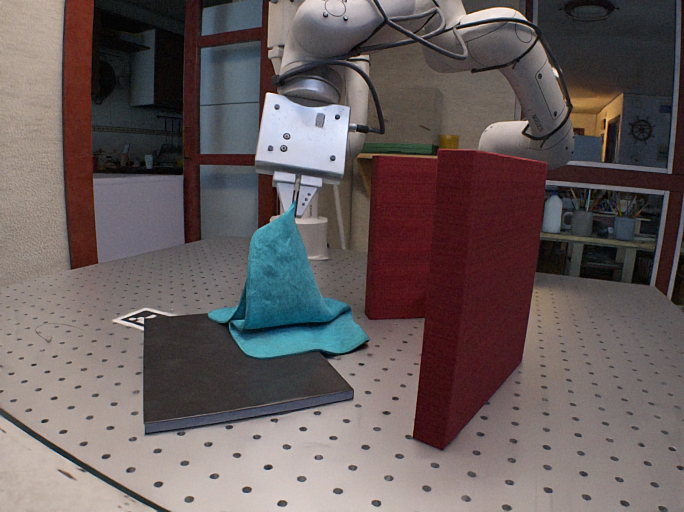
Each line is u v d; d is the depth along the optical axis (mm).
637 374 403
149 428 295
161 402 322
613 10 3109
